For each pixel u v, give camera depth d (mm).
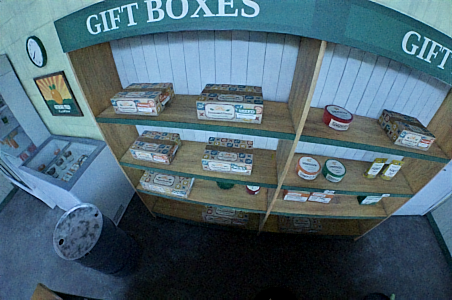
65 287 1071
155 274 1353
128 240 1359
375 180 1033
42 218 1577
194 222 1667
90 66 762
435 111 748
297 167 1087
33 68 1006
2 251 1090
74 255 813
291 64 833
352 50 700
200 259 1499
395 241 1458
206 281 1343
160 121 824
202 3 440
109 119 867
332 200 1327
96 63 799
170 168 1122
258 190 1364
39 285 491
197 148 1272
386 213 1176
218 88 876
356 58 722
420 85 687
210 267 1444
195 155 1217
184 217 1675
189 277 1362
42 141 1516
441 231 1298
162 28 508
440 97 677
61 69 1010
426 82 660
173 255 1511
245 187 1448
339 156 1204
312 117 879
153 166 1131
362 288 1165
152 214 1760
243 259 1507
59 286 1058
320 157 1214
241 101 763
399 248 1384
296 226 1489
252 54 834
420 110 786
